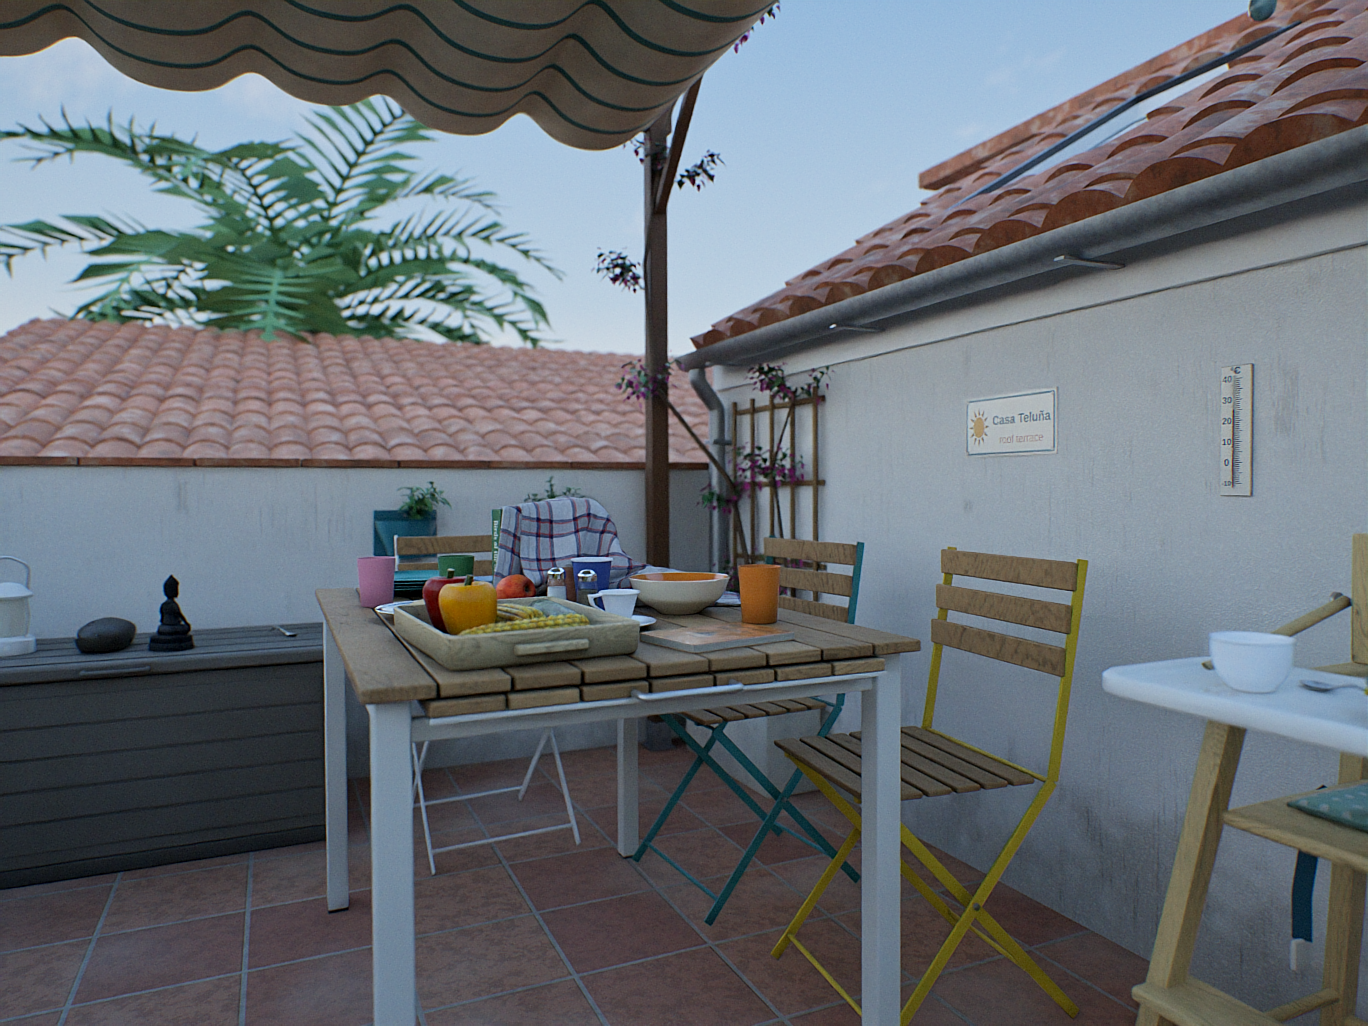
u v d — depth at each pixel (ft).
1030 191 8.330
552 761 10.665
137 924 6.680
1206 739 3.870
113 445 15.280
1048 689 6.850
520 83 8.829
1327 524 5.023
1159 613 5.983
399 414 20.128
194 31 7.706
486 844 8.163
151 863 7.693
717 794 9.476
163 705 7.700
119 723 7.570
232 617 9.533
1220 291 5.569
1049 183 7.747
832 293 8.776
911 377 8.262
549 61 8.854
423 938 6.449
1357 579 4.217
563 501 6.239
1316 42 7.077
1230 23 12.854
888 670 4.509
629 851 7.835
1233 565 5.518
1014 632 7.156
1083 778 6.564
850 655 4.302
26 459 8.714
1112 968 5.998
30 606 8.802
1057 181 7.720
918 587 8.213
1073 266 6.502
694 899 7.043
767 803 9.196
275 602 9.702
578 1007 5.576
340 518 9.957
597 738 11.240
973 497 7.554
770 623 5.035
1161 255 5.860
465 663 3.732
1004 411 7.204
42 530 8.832
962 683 7.705
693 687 3.920
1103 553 6.380
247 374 22.419
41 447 15.156
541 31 7.732
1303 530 5.140
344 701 6.853
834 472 9.413
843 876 7.448
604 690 3.751
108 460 8.993
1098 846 6.452
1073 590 5.260
